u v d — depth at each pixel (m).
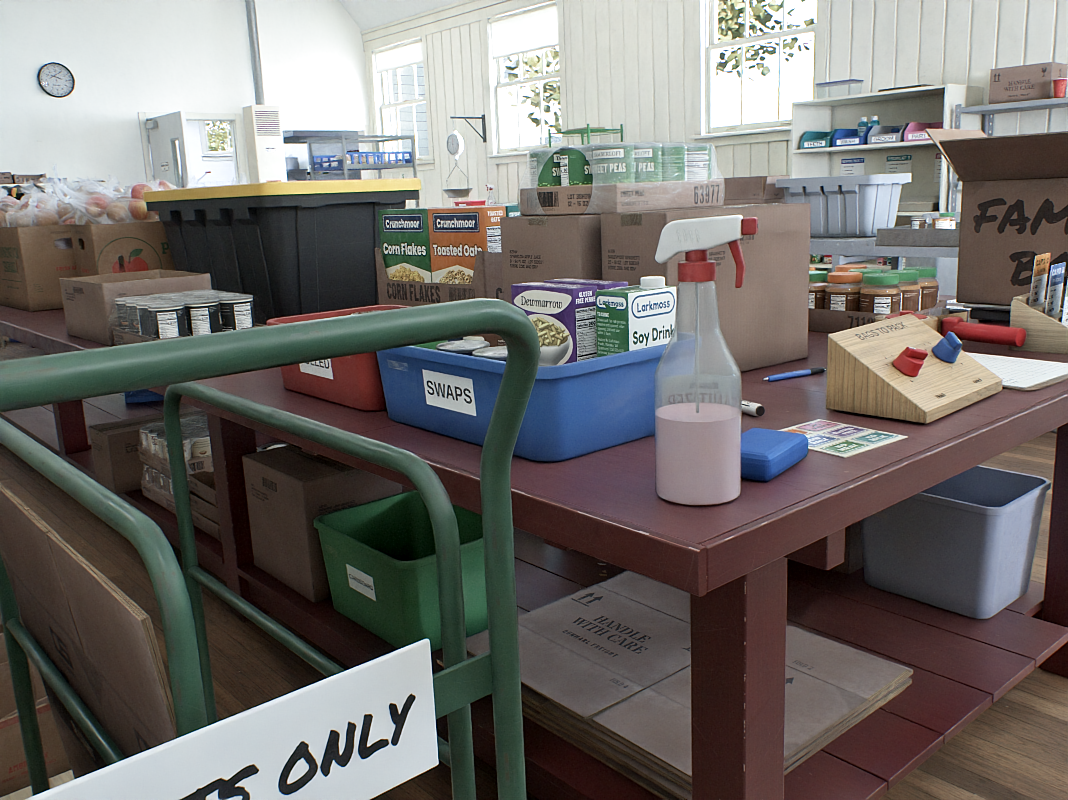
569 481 1.036
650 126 8.539
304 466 2.270
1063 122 5.958
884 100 6.799
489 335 1.370
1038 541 2.799
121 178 10.207
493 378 1.133
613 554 0.911
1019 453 3.677
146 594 2.702
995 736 1.843
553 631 1.921
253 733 0.702
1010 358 1.580
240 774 0.699
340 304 2.520
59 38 9.637
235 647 2.354
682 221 0.909
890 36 6.712
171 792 0.666
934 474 1.100
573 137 9.324
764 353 1.610
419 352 1.233
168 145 9.927
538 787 1.613
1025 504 1.977
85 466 3.485
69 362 0.512
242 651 2.331
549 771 1.531
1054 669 2.058
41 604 1.181
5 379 0.490
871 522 2.119
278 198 2.284
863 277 1.890
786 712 1.593
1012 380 1.414
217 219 2.457
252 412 1.228
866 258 4.662
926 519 2.012
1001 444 1.211
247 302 2.066
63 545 0.961
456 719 0.969
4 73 9.362
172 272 2.524
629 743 1.531
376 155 8.421
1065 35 5.866
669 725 1.569
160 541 0.778
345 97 11.800
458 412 1.209
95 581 0.879
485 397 1.155
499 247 1.963
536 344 0.745
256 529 2.402
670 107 8.328
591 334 1.253
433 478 0.941
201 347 0.557
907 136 6.242
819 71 7.158
